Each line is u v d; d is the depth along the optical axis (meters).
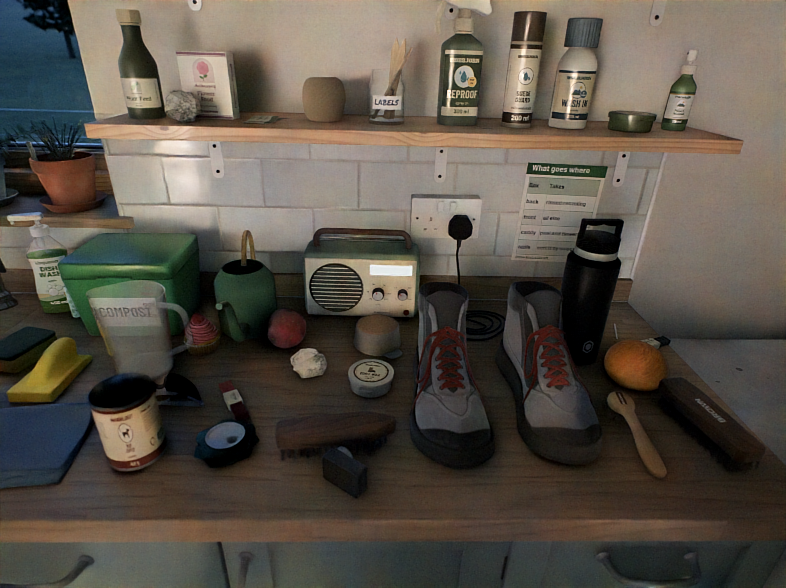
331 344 0.945
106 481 0.635
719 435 0.684
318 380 0.841
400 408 0.781
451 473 0.663
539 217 1.064
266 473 0.655
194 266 1.009
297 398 0.796
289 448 0.664
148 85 0.790
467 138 0.773
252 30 0.890
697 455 0.707
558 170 1.018
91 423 0.728
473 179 1.024
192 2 0.865
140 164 0.995
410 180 1.022
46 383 0.781
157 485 0.632
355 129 0.775
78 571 0.649
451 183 1.027
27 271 1.077
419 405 0.717
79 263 0.866
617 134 0.807
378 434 0.681
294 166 1.003
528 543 0.672
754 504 0.631
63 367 0.815
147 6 0.869
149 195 1.024
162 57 0.907
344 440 0.673
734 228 1.087
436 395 0.707
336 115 0.836
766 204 1.063
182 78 0.814
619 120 0.833
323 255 0.968
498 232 1.079
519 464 0.681
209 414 0.756
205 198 1.029
